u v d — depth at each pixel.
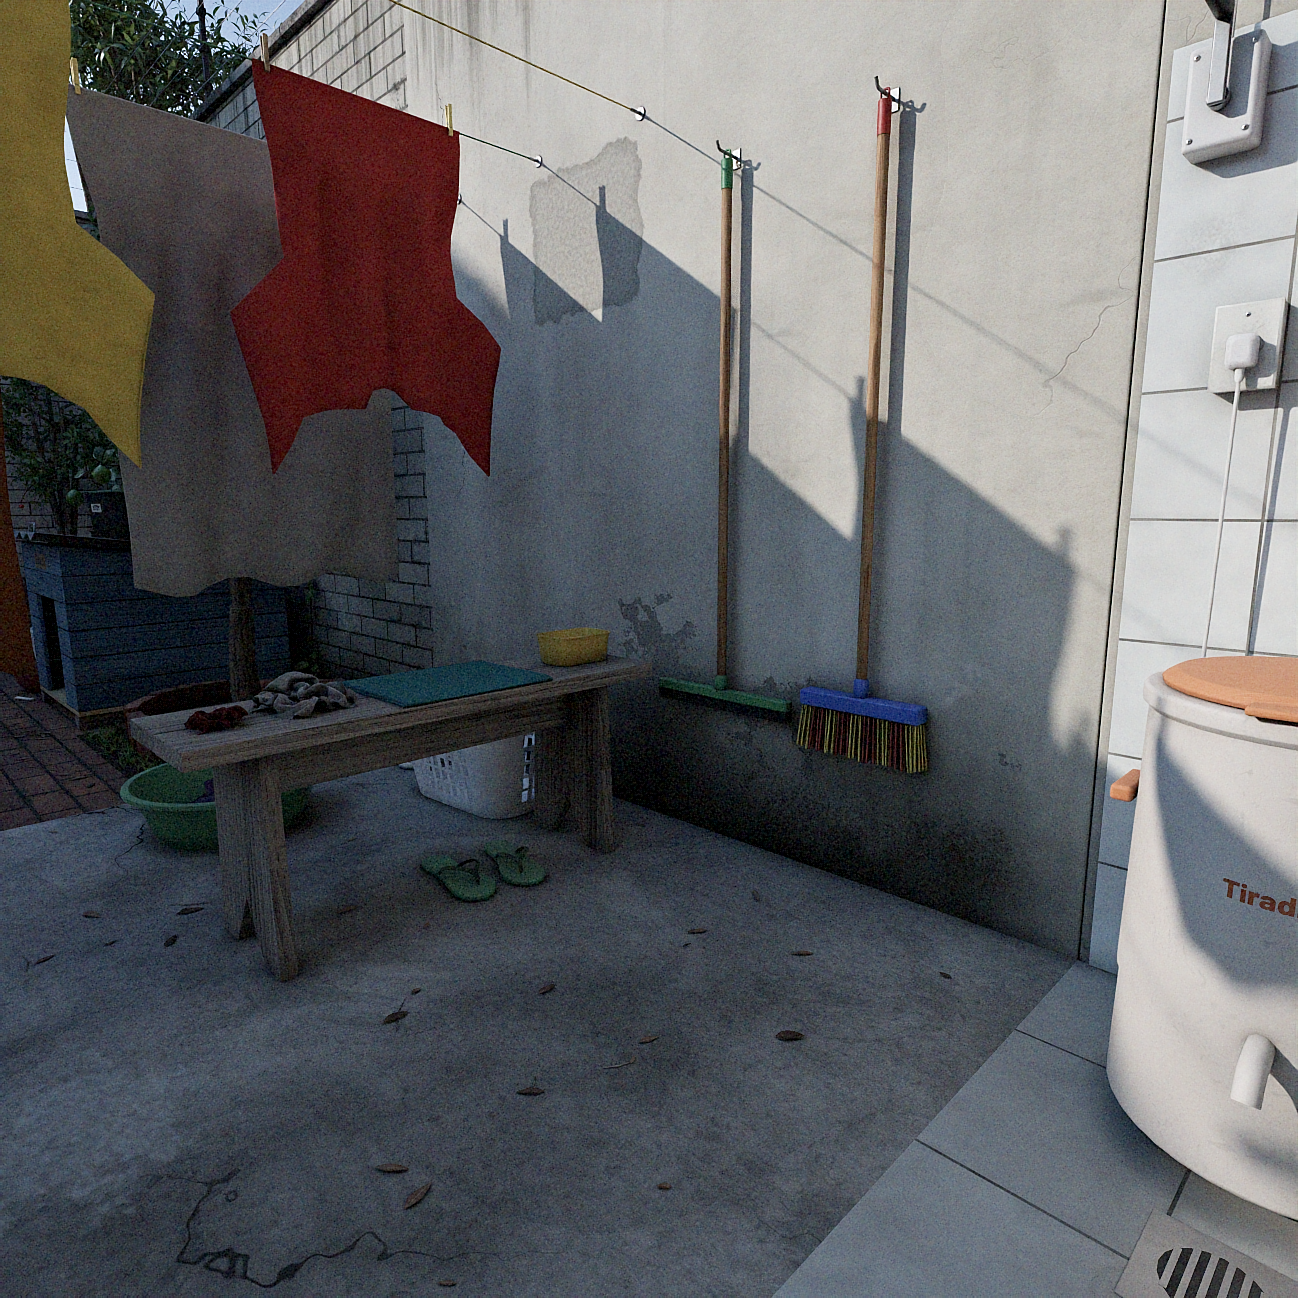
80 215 5.184
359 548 2.495
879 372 1.637
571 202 2.230
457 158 2.128
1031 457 1.486
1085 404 1.414
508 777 2.200
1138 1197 1.011
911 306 1.607
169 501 2.111
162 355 2.077
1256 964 0.924
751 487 1.929
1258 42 1.151
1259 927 0.919
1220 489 1.289
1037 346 1.456
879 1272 0.914
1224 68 1.158
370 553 2.501
